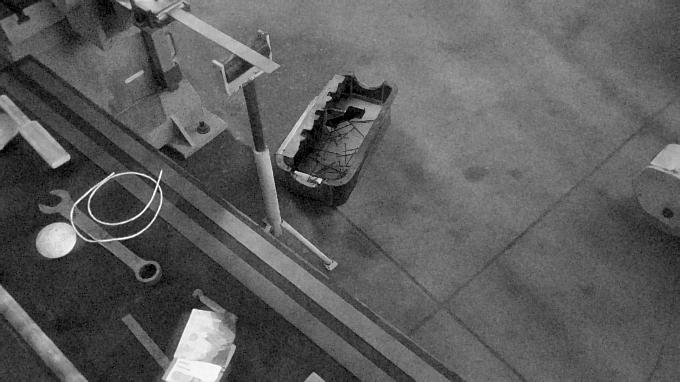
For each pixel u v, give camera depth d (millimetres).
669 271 1971
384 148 2355
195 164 2327
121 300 1055
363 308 1033
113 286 1073
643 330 1842
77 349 998
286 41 2805
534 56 2689
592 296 1920
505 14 2895
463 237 2078
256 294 1052
